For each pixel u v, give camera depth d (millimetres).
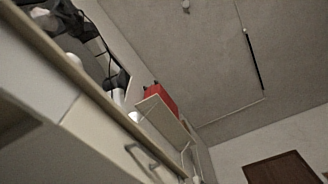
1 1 268
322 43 2410
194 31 2237
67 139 302
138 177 403
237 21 2182
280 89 2866
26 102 253
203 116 3166
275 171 2752
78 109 335
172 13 2095
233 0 2036
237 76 2677
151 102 1591
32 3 1106
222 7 2077
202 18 2144
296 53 2483
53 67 329
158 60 2462
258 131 3396
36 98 270
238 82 2746
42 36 304
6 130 436
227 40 2326
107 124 392
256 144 3230
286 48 2430
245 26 2223
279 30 2273
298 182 2505
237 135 3537
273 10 2121
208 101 2956
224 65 2553
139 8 2046
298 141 2886
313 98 3016
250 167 2995
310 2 2089
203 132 3433
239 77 2690
